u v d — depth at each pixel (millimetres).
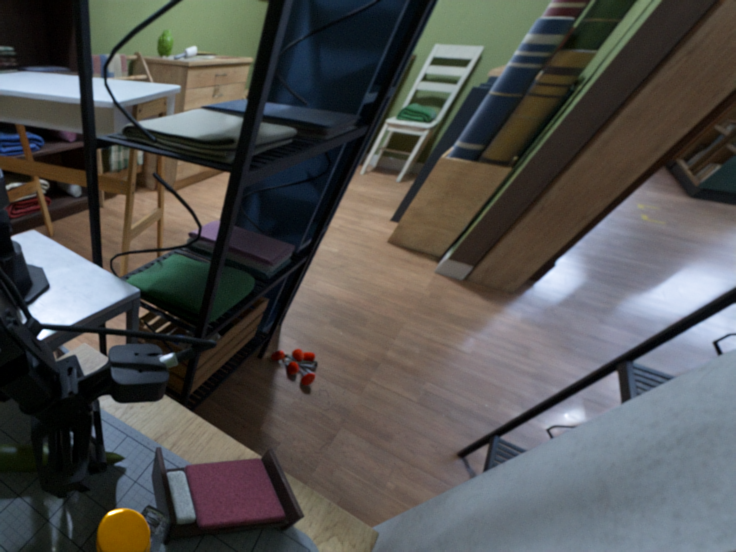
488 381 1462
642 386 736
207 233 1084
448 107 3202
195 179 3182
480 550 230
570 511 190
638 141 1431
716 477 140
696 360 1592
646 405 191
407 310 1822
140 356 256
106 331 241
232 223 578
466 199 2032
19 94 1260
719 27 1205
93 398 260
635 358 789
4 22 1895
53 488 255
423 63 3150
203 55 2786
